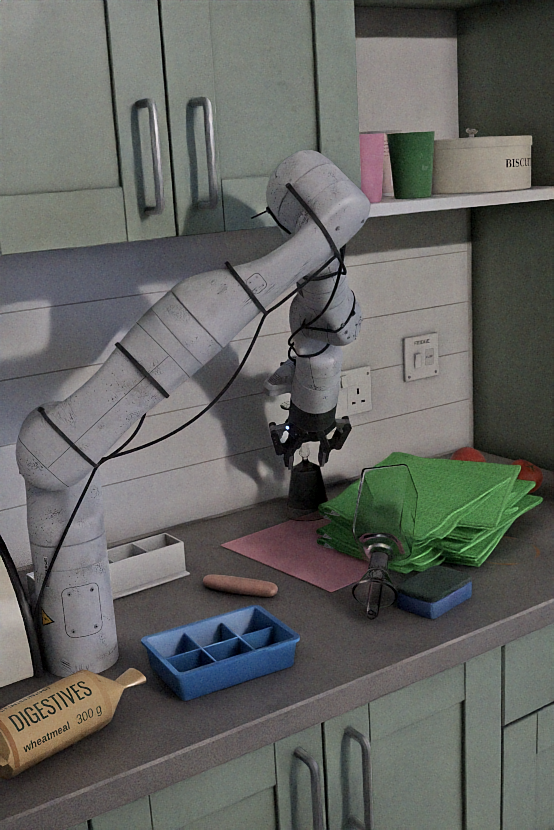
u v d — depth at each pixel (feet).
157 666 3.953
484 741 4.460
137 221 4.059
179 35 4.017
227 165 4.267
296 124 4.420
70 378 5.120
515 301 6.275
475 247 6.482
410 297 6.276
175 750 3.474
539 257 6.044
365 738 3.897
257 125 4.313
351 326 4.698
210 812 3.671
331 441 5.525
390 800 4.224
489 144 5.292
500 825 4.656
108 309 5.170
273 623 4.124
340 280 4.336
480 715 4.412
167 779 3.456
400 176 5.105
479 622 4.281
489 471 5.452
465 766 4.424
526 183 5.473
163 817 3.557
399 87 5.937
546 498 5.720
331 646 4.152
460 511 4.937
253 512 5.781
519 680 4.519
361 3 5.570
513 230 6.180
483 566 4.849
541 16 5.547
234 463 5.765
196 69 4.085
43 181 3.840
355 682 3.870
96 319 5.143
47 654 4.048
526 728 4.610
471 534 4.808
